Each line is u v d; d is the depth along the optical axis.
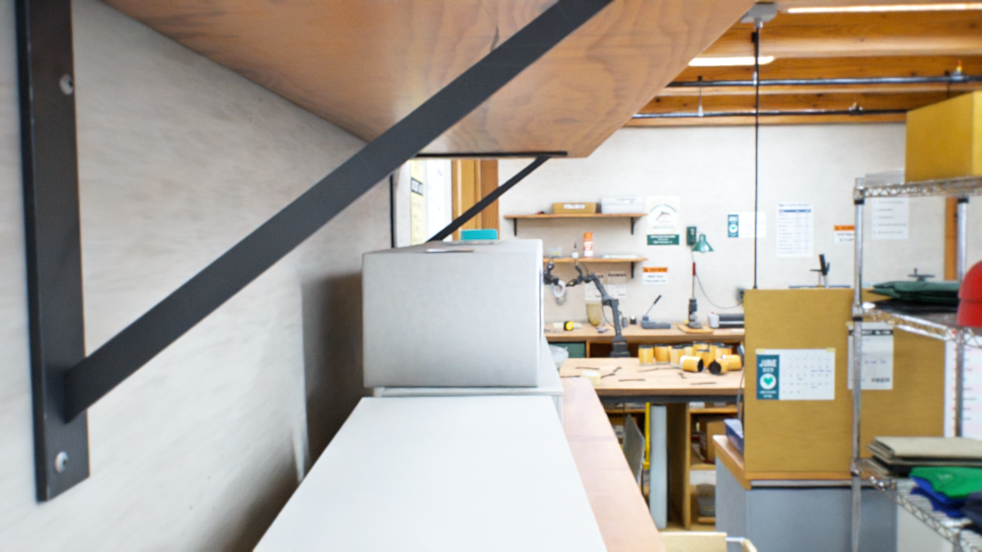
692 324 6.122
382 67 0.402
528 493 0.322
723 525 3.129
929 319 2.274
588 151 0.904
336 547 0.271
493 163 2.935
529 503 0.311
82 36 0.271
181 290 0.247
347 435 0.414
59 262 0.248
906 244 6.647
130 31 0.305
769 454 2.795
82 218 0.270
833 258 6.673
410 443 0.398
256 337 0.446
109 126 0.288
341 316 0.659
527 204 6.730
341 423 0.655
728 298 6.718
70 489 0.261
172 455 0.337
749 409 2.789
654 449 4.353
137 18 0.302
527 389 0.522
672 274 6.723
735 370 4.674
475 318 0.525
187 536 0.351
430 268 0.526
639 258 6.456
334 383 0.632
